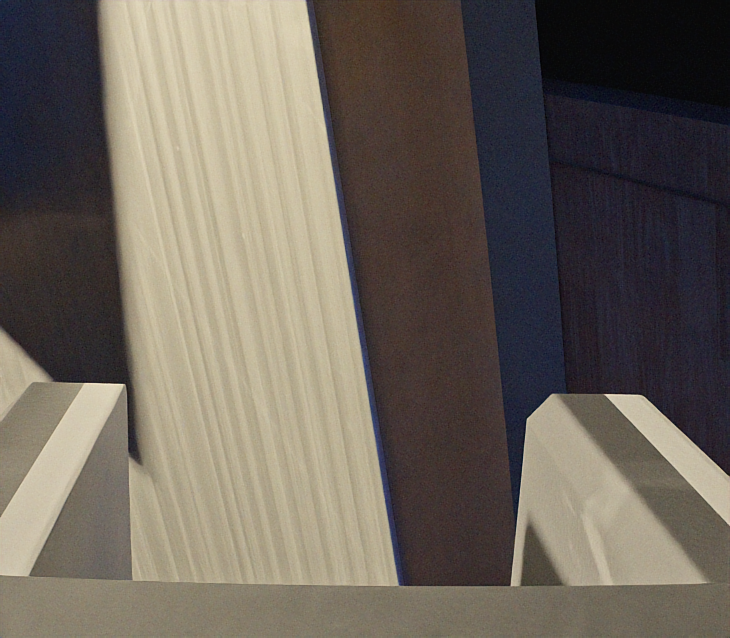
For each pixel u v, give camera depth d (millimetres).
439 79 141
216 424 178
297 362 154
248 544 187
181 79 147
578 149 1284
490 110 200
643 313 1311
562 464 86
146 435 199
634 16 850
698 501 73
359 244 140
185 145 153
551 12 817
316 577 175
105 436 85
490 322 158
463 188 148
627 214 1271
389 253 143
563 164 1308
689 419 1324
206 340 170
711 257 1211
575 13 829
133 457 207
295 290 148
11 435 81
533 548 94
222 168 149
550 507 88
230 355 167
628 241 1285
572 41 819
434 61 140
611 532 73
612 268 1318
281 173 140
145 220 169
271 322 155
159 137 157
